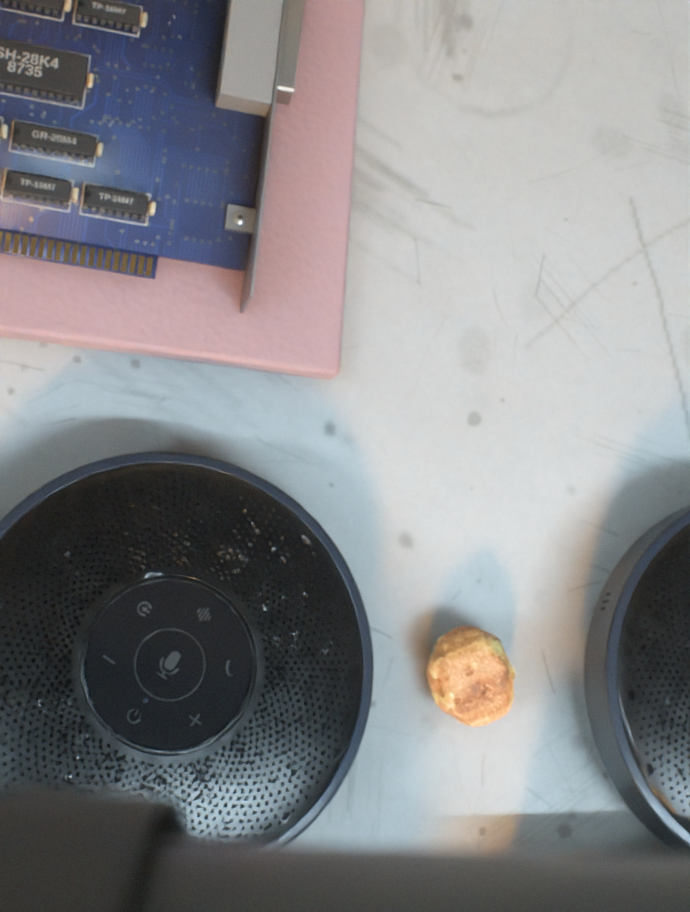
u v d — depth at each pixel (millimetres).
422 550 478
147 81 465
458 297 498
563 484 496
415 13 513
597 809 478
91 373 459
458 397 491
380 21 509
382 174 498
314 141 483
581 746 481
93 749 404
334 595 435
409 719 467
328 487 473
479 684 455
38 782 402
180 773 410
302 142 482
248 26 465
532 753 476
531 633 483
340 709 429
